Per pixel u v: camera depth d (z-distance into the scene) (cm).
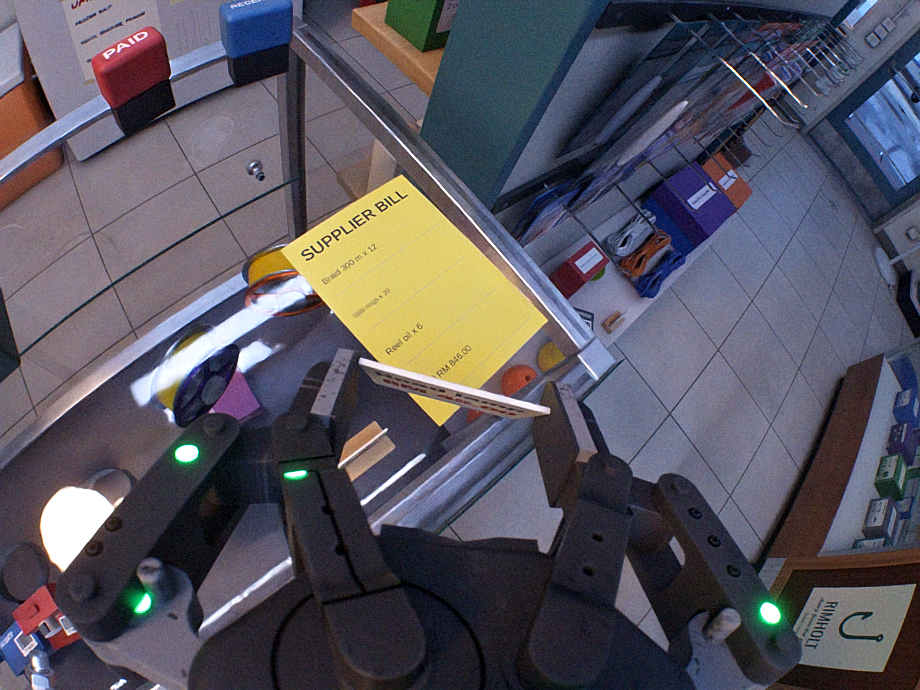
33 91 84.5
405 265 29.0
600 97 43.4
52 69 76.0
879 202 262.6
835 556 101.0
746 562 8.4
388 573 6.4
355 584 6.0
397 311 27.8
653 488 10.8
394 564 7.3
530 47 26.3
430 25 38.4
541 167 51.4
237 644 5.2
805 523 127.5
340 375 12.3
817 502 130.7
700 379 155.7
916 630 55.8
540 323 30.4
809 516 128.6
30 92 80.8
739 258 187.9
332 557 6.5
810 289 201.9
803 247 213.8
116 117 24.6
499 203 50.0
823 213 240.4
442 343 27.9
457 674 5.7
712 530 9.2
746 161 224.6
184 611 5.9
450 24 40.0
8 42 70.7
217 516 9.1
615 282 125.7
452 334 28.3
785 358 176.0
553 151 49.2
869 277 237.8
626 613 118.5
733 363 163.9
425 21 38.3
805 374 177.5
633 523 10.6
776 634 6.4
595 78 38.3
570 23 23.1
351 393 13.1
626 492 10.1
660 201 132.4
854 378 169.7
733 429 153.0
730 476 145.6
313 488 7.7
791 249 208.0
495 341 29.0
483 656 6.0
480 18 27.5
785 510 148.1
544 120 39.9
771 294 187.4
